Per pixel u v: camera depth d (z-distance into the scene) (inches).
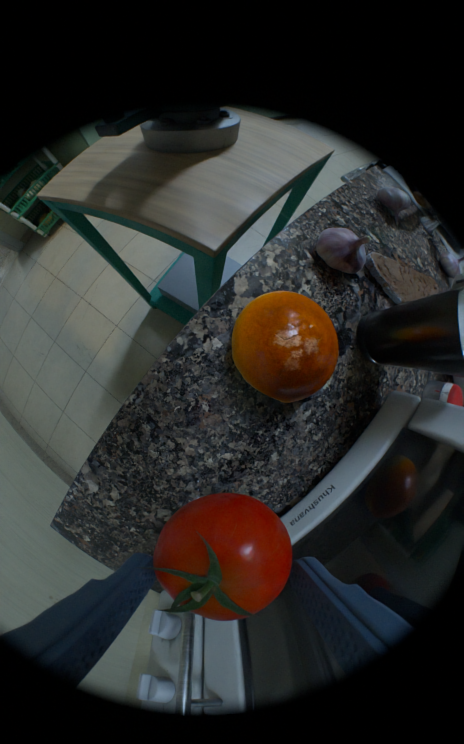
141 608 29.15
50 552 26.99
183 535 2.64
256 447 7.89
